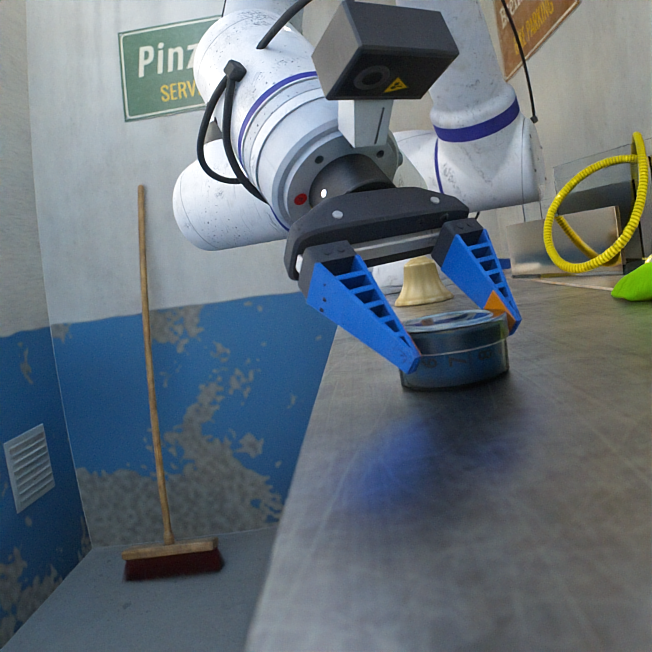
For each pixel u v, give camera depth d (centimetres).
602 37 102.6
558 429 18.5
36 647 121.6
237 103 35.8
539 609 9.1
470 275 32.0
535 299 58.8
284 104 33.5
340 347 44.2
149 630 128.6
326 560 11.8
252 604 139.2
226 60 38.1
